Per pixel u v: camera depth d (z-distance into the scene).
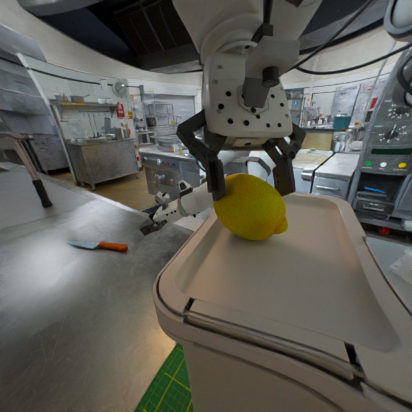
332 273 0.211
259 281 0.203
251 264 0.225
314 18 1.841
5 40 4.500
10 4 5.251
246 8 0.232
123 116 4.887
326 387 0.129
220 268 0.221
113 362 0.463
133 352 0.478
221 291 0.193
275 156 0.279
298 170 1.953
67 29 2.504
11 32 4.542
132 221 1.050
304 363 0.145
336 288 0.193
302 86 9.350
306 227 0.293
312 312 0.171
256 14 0.239
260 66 0.197
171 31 2.458
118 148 4.421
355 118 7.960
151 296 0.620
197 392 0.221
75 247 0.858
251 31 0.250
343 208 0.312
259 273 0.213
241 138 0.250
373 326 0.159
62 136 4.095
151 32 2.595
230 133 0.228
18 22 5.287
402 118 1.245
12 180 1.722
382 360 0.131
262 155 0.815
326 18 1.824
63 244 0.880
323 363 0.129
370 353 0.133
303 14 0.300
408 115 1.234
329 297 0.184
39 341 0.525
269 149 0.274
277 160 0.273
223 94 0.231
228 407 0.206
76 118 4.210
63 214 1.143
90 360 0.472
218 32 0.246
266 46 0.182
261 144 0.280
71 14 2.528
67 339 0.517
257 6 0.234
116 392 0.422
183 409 0.392
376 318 0.161
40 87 3.801
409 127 1.244
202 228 0.269
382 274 0.196
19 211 1.188
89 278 0.695
